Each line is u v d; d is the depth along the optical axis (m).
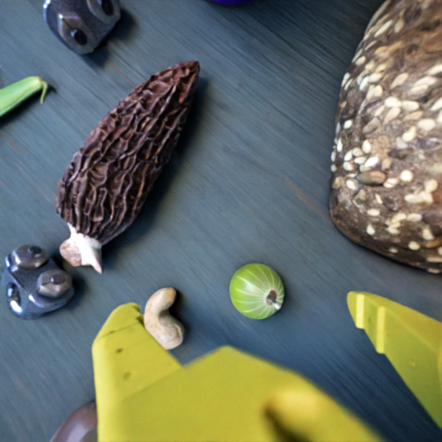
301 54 0.120
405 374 0.068
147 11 0.140
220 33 0.130
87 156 0.107
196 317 0.122
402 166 0.079
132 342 0.061
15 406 0.139
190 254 0.125
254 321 0.116
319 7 0.120
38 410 0.136
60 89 0.149
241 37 0.128
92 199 0.106
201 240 0.124
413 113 0.077
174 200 0.129
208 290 0.122
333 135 0.114
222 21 0.130
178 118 0.114
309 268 0.112
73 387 0.133
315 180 0.115
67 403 0.133
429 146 0.074
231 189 0.123
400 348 0.068
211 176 0.126
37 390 0.137
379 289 0.106
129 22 0.142
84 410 0.113
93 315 0.134
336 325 0.109
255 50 0.125
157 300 0.115
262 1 0.126
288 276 0.114
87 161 0.106
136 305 0.084
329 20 0.119
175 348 0.123
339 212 0.095
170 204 0.130
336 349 0.108
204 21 0.133
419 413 0.101
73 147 0.145
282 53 0.122
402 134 0.078
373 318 0.079
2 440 0.138
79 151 0.110
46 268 0.133
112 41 0.144
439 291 0.102
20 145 0.153
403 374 0.069
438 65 0.076
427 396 0.061
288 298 0.113
